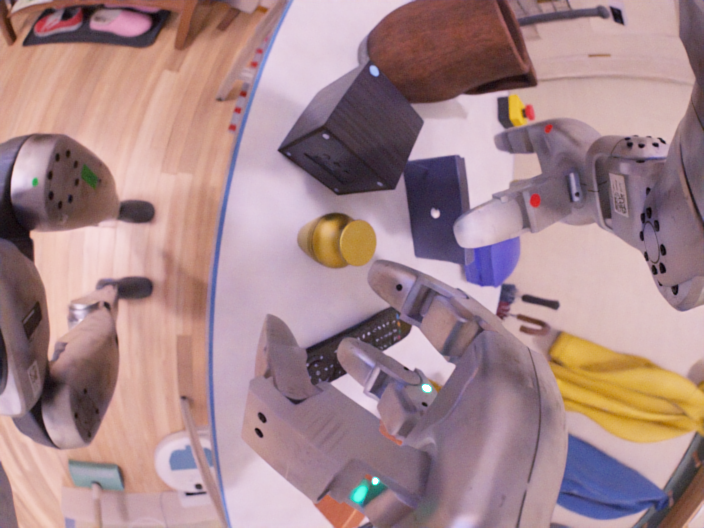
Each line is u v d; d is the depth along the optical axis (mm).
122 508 509
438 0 159
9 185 74
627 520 310
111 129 535
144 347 711
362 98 183
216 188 810
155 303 729
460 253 303
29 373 82
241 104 794
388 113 201
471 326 113
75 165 147
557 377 700
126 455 636
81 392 160
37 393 88
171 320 769
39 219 115
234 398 235
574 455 590
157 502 652
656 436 332
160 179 685
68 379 148
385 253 334
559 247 838
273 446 67
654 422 393
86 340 225
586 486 463
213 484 471
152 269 713
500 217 140
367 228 210
